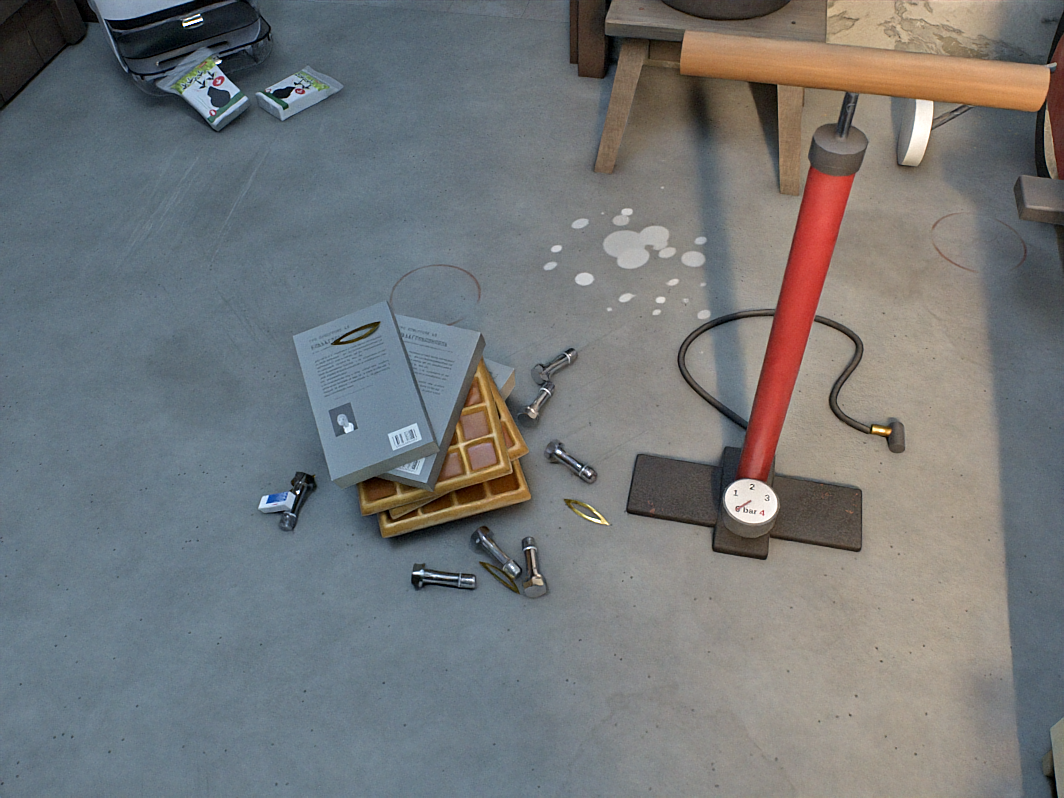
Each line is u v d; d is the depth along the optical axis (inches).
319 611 37.77
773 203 53.93
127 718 35.00
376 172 56.78
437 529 40.17
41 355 47.49
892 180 55.10
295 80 62.00
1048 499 40.35
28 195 56.32
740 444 42.73
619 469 41.99
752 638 36.55
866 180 55.15
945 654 35.88
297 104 60.79
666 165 56.51
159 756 34.04
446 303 49.19
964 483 41.02
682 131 58.78
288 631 37.22
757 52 23.94
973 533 39.35
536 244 52.07
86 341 48.06
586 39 60.91
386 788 33.16
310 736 34.44
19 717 35.08
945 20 56.98
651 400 44.55
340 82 63.54
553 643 36.64
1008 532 39.33
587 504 40.82
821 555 38.87
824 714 34.50
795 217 53.07
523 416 43.13
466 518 40.50
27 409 45.14
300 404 44.92
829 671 35.58
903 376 45.14
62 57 66.99
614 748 33.90
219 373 46.36
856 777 32.97
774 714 34.56
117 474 42.46
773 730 34.17
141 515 40.98
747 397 44.53
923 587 37.78
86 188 56.59
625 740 34.08
